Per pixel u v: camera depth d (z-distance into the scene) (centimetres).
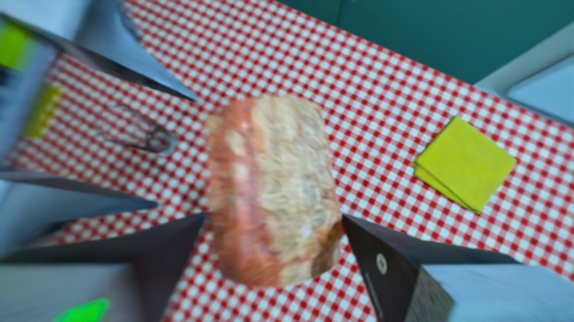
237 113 9.4
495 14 53.4
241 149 9.3
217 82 43.5
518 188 36.5
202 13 46.5
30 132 11.7
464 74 72.8
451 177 36.4
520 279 5.0
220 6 46.5
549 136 37.6
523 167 37.0
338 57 42.7
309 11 79.8
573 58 80.3
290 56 43.4
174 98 43.5
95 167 42.0
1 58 9.2
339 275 36.0
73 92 45.2
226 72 43.7
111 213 10.7
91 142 43.0
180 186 40.3
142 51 10.9
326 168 11.2
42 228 9.2
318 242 9.6
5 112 9.5
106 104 44.2
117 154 42.2
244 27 45.2
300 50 43.5
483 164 36.4
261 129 9.4
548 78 88.2
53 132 43.9
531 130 37.9
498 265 5.5
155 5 47.6
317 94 41.6
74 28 9.5
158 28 46.5
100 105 44.3
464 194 35.8
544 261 34.4
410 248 6.6
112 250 5.7
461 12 56.5
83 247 5.8
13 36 9.3
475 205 35.0
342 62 42.4
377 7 66.1
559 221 35.2
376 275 7.6
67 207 9.7
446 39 64.9
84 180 41.7
